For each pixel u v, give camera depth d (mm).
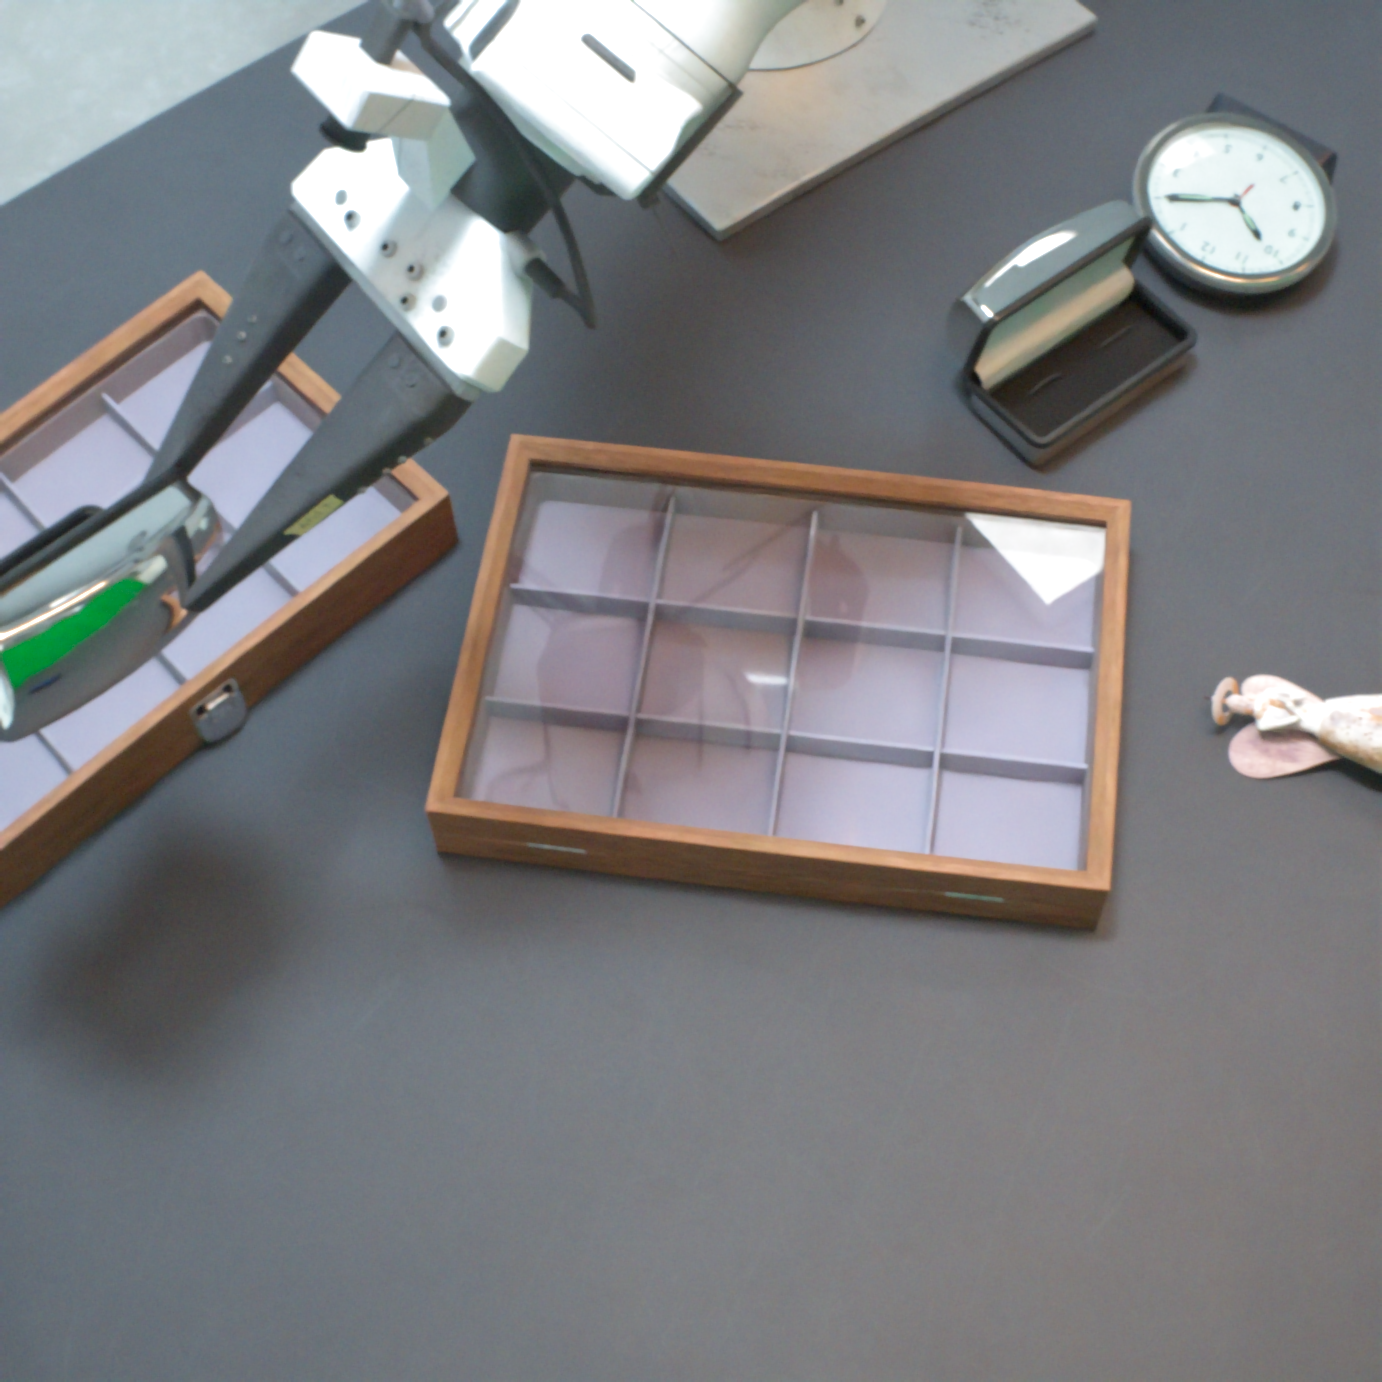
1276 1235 840
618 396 1053
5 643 676
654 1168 859
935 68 1152
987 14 1175
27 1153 860
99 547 711
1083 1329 822
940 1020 890
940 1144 863
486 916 916
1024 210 1114
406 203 709
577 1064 882
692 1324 826
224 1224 846
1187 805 939
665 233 706
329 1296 831
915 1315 827
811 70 1151
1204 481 1026
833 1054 883
